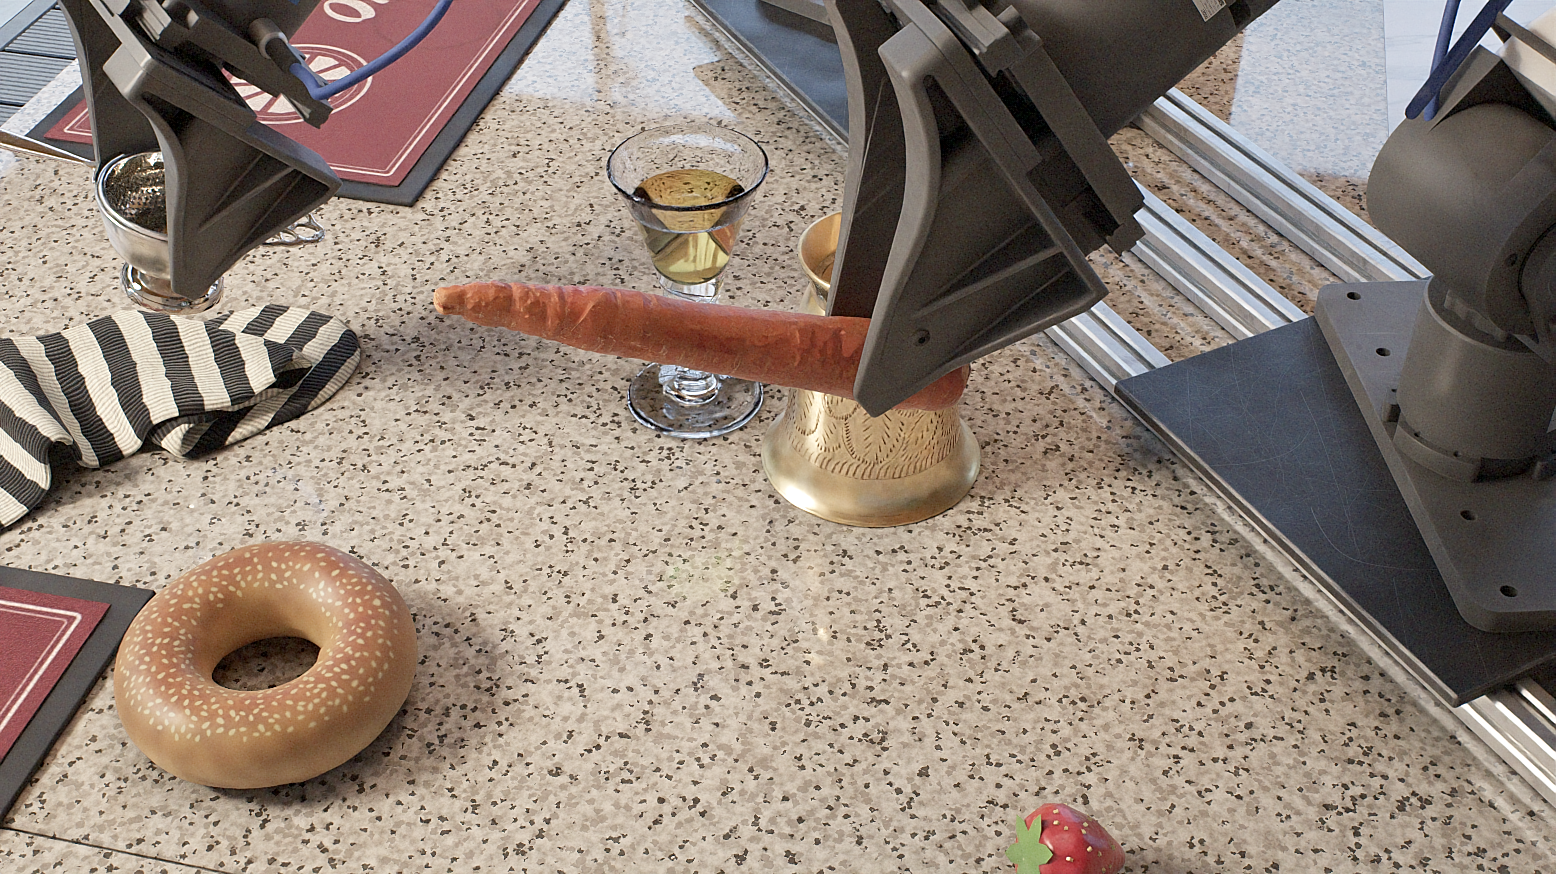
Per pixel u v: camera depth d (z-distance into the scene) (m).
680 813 0.618
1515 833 0.611
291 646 0.678
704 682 0.664
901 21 0.530
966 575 0.707
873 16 0.532
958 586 0.702
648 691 0.661
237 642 0.663
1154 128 0.956
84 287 0.857
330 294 0.852
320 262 0.873
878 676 0.666
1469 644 0.642
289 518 0.733
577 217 0.903
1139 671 0.668
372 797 0.624
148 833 0.612
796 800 0.622
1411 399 0.701
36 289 0.856
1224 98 0.994
